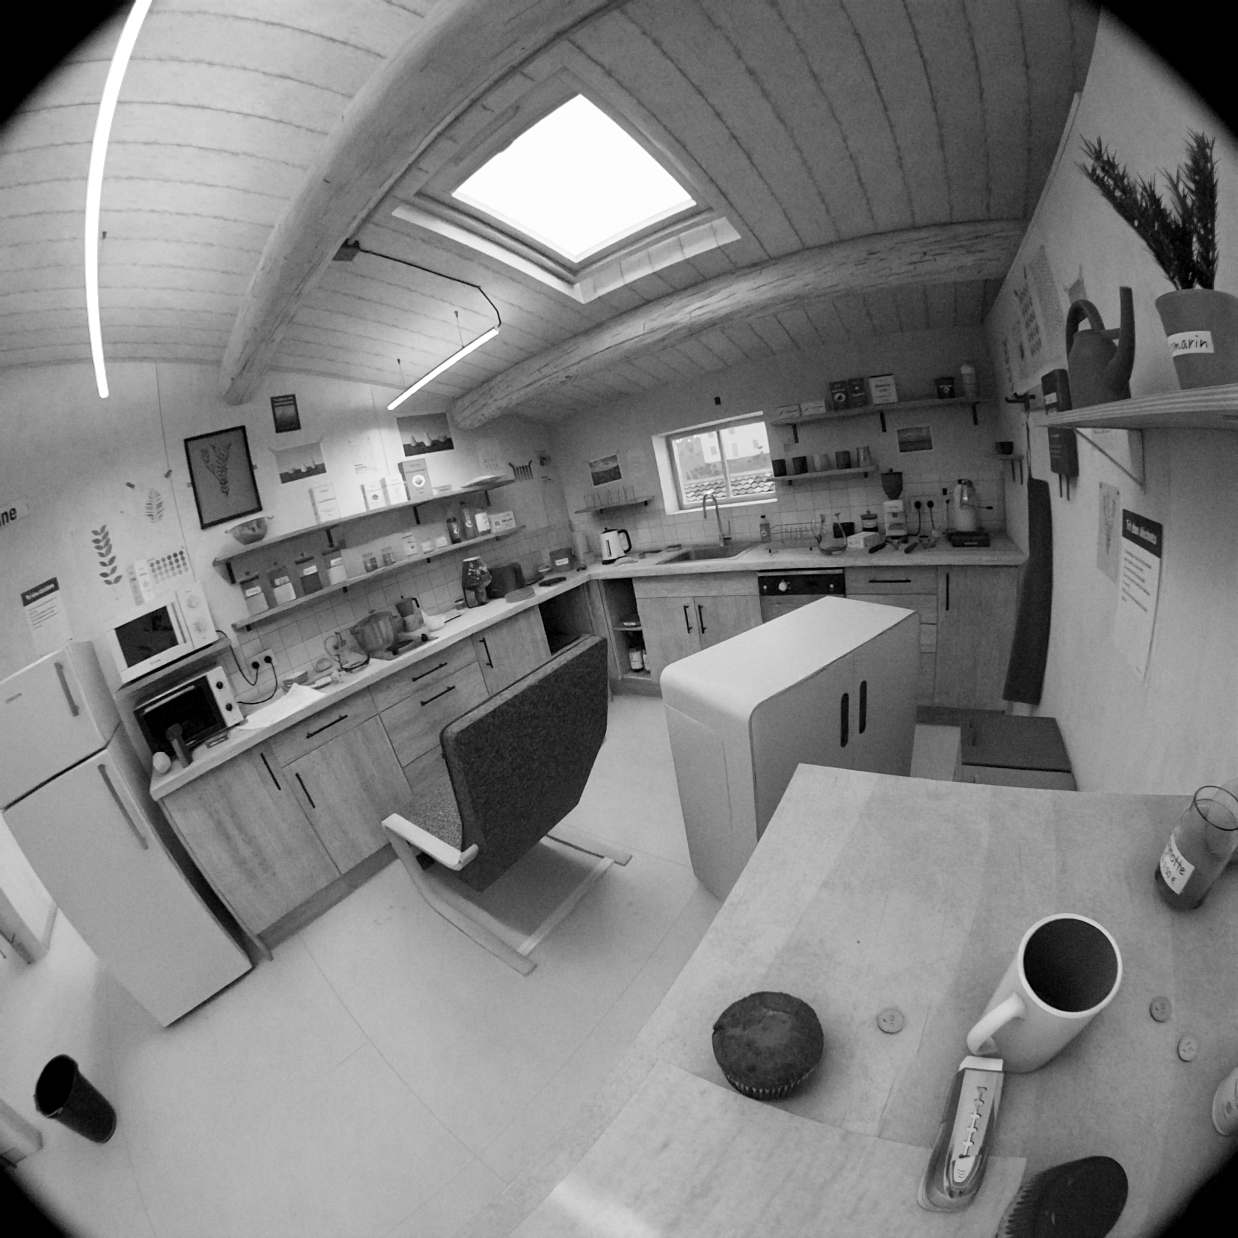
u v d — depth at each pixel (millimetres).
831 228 1165
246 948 1441
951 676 1881
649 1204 160
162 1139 457
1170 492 371
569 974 1313
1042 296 701
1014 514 1664
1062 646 1037
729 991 316
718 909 1455
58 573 1049
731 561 2388
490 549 3048
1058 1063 142
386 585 2461
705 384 2610
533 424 3294
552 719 1212
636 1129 217
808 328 1948
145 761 1412
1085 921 171
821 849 438
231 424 1661
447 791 1777
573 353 2063
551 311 1812
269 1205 422
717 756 1168
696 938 1361
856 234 1169
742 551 2795
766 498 2875
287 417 1893
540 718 1166
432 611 2716
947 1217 87
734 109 693
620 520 3378
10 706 647
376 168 659
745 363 2412
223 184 591
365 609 2364
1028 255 678
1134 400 230
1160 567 437
